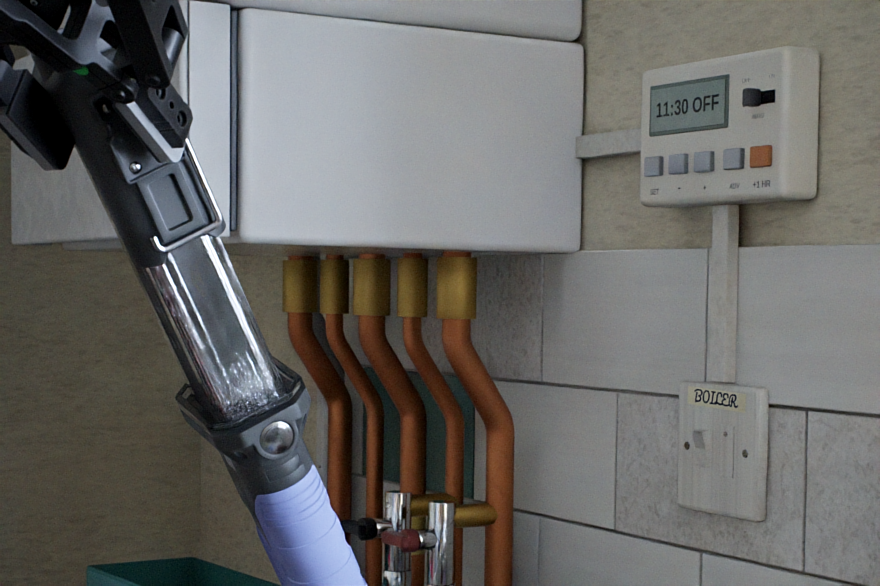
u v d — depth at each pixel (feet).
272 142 3.713
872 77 3.301
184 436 6.309
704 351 3.721
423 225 3.916
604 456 4.053
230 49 3.682
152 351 6.227
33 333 6.001
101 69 1.979
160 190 2.194
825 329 3.387
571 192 4.119
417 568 4.669
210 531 6.277
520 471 4.378
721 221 3.608
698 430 3.664
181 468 6.310
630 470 3.962
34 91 2.147
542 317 4.283
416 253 4.365
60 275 6.038
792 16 3.496
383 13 3.841
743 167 3.479
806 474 3.455
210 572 4.995
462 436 4.469
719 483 3.634
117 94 2.008
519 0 4.014
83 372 6.100
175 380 6.278
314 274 4.948
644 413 3.912
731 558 3.668
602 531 4.066
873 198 3.304
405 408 4.636
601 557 4.070
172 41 1.985
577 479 4.154
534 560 4.328
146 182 2.175
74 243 4.697
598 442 4.074
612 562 4.031
